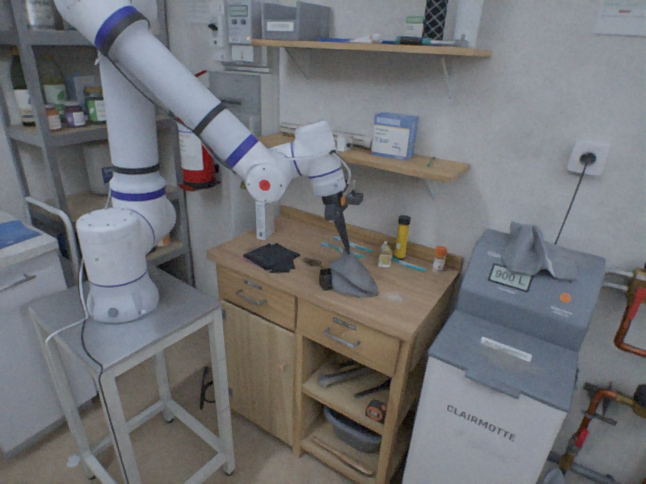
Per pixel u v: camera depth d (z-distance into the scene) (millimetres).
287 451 1712
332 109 1505
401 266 1439
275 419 1645
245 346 1582
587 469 1400
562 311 1019
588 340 1279
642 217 1089
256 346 1541
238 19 1435
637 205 1086
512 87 1157
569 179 1157
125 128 1110
